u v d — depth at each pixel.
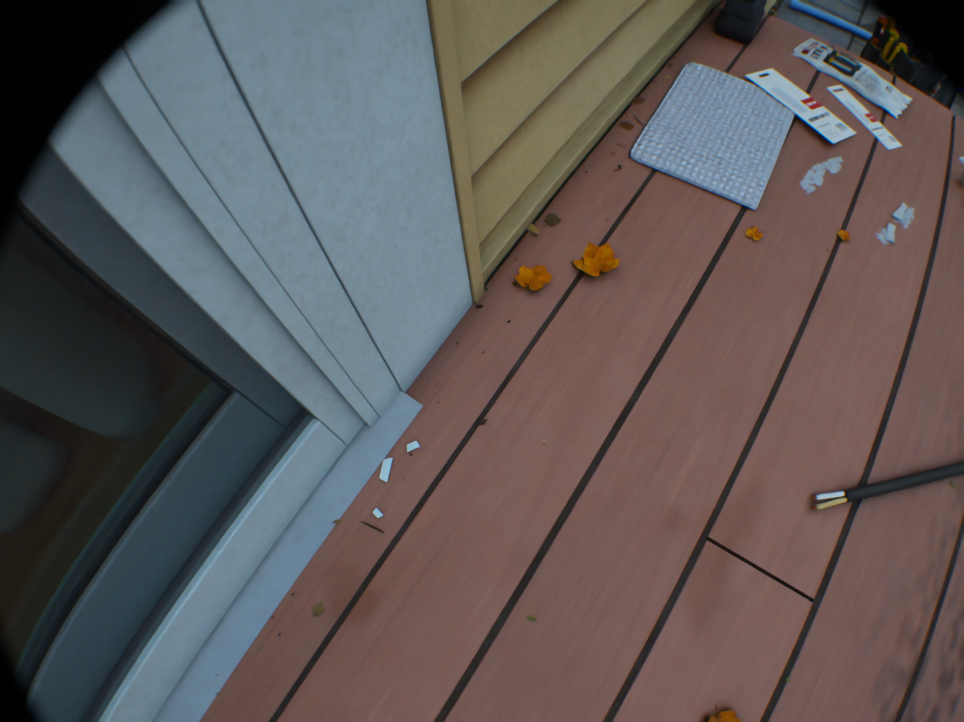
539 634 0.499
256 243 0.287
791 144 0.727
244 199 0.262
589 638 0.498
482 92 0.431
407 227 0.415
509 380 0.593
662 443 0.565
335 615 0.505
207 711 0.471
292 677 0.484
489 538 0.531
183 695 0.468
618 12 0.551
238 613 0.496
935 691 0.472
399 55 0.296
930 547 0.523
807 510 0.539
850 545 0.526
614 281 0.637
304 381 0.418
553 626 0.501
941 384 0.591
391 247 0.410
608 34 0.557
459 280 0.556
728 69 0.792
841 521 0.535
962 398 0.585
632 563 0.522
